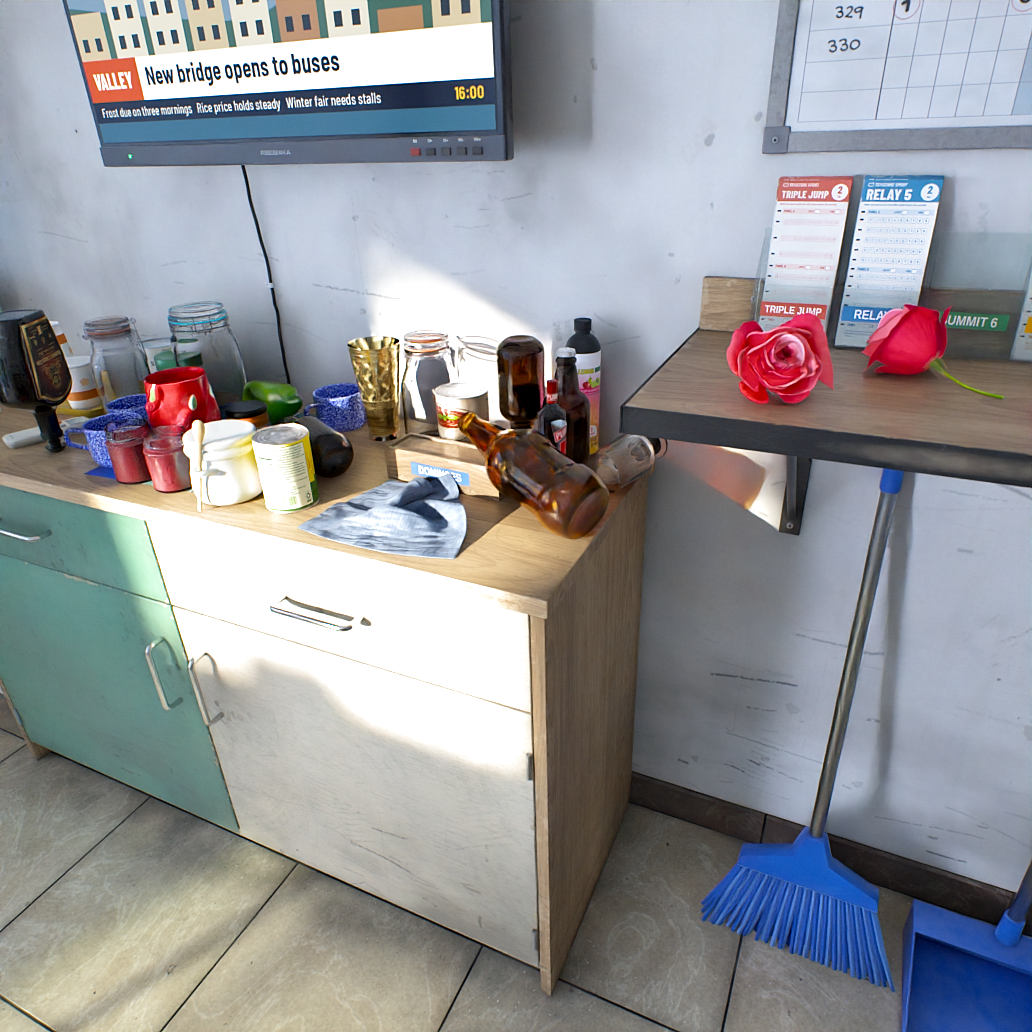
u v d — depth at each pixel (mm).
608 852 1404
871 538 1026
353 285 1262
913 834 1269
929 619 1090
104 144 1189
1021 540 988
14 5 1306
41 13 1289
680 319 1052
